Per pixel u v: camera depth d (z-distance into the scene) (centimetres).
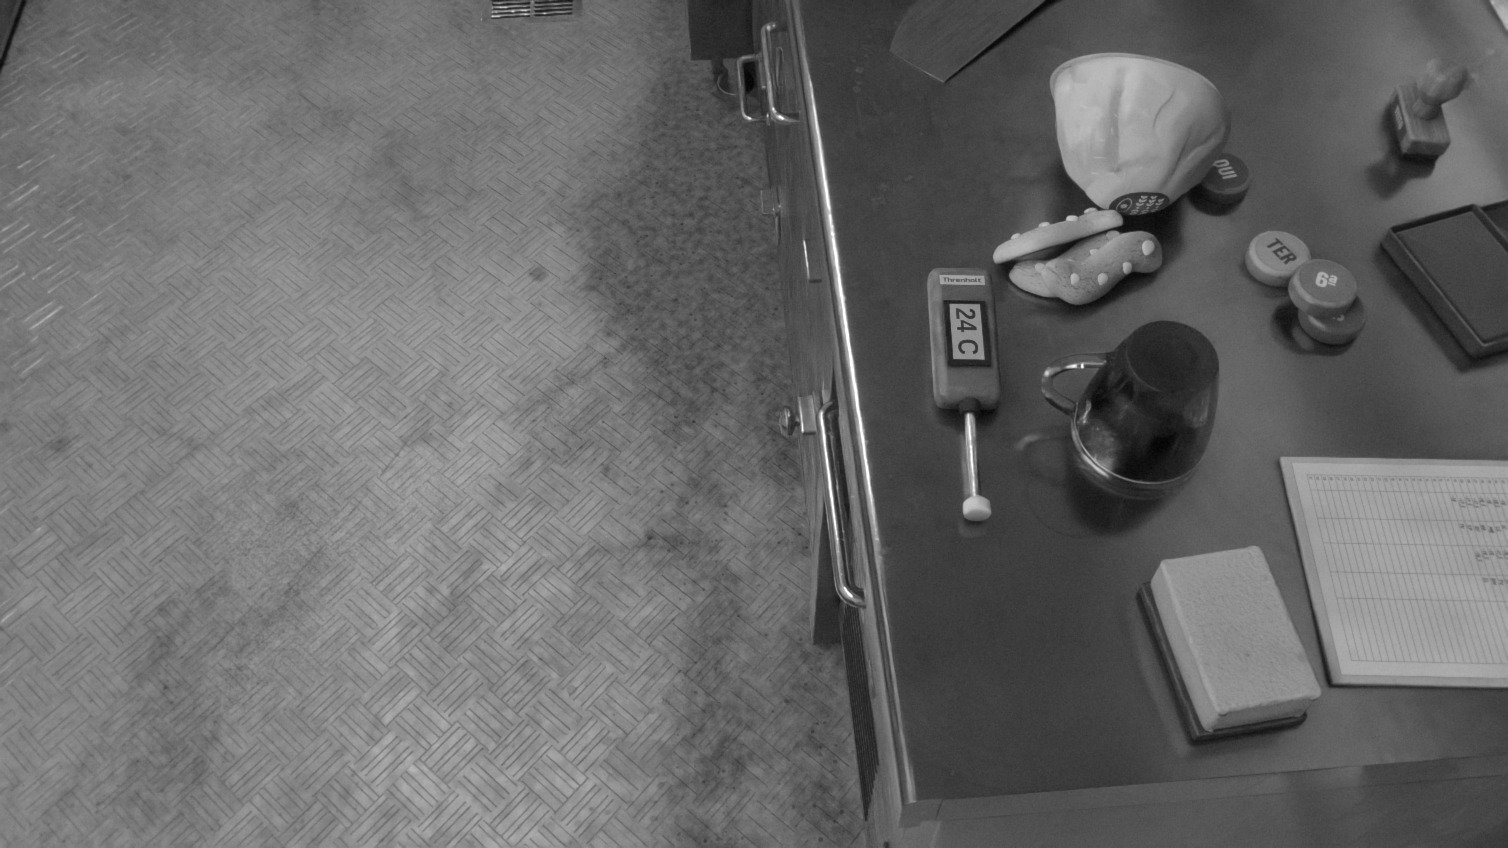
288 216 213.6
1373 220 92.1
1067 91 88.3
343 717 166.1
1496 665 73.1
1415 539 77.5
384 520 182.0
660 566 177.7
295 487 185.1
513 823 158.5
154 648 171.6
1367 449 81.6
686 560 178.2
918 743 71.3
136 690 168.4
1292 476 80.1
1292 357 85.6
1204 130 86.0
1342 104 98.6
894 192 93.9
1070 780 70.1
